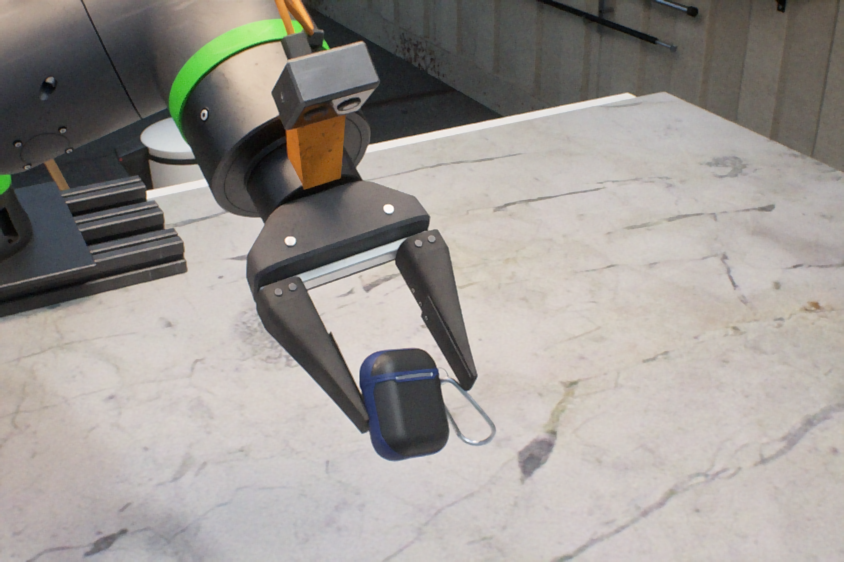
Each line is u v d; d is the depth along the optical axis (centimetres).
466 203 129.3
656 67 303.0
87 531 78.4
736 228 122.0
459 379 54.7
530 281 111.5
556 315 105.2
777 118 264.1
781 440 86.7
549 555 75.5
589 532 77.5
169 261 113.5
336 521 79.1
